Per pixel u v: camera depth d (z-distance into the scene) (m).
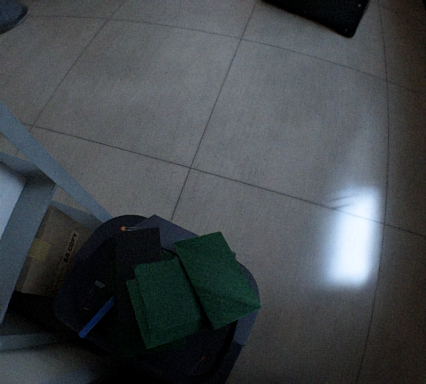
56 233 0.689
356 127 1.203
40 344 0.609
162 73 1.318
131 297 0.451
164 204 1.074
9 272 0.491
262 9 1.517
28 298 0.826
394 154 1.153
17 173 0.529
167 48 1.386
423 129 1.208
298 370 0.853
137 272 0.475
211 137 1.181
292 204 1.071
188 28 1.446
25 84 1.326
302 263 0.989
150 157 1.148
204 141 1.174
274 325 0.912
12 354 0.504
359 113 1.233
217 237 0.593
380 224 1.037
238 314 0.498
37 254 0.624
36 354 0.575
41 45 1.442
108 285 0.535
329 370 0.848
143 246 0.530
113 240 0.578
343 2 1.260
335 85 1.294
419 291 0.934
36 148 0.468
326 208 1.064
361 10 1.236
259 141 1.173
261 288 0.959
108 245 0.574
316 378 0.840
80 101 1.265
